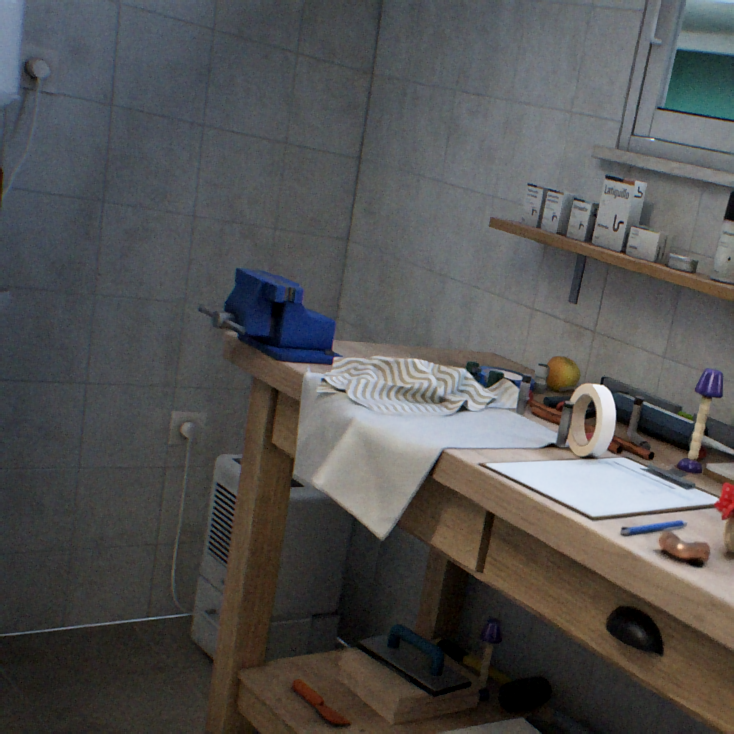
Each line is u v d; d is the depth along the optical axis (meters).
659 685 1.424
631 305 2.213
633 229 2.081
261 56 2.592
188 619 2.923
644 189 2.098
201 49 2.498
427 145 2.648
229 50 2.539
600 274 2.269
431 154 2.639
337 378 1.844
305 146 2.736
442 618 2.537
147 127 2.476
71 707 2.414
